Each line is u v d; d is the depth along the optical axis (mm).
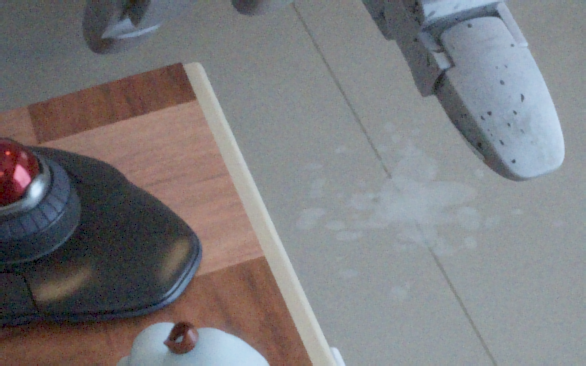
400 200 1847
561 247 1770
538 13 2118
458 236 1794
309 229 1819
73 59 2109
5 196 611
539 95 359
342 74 2041
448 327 1687
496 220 1810
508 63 359
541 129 356
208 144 694
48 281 615
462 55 356
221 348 506
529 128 355
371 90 2011
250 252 639
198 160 686
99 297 609
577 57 2038
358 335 1686
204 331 510
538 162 354
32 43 2146
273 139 1948
